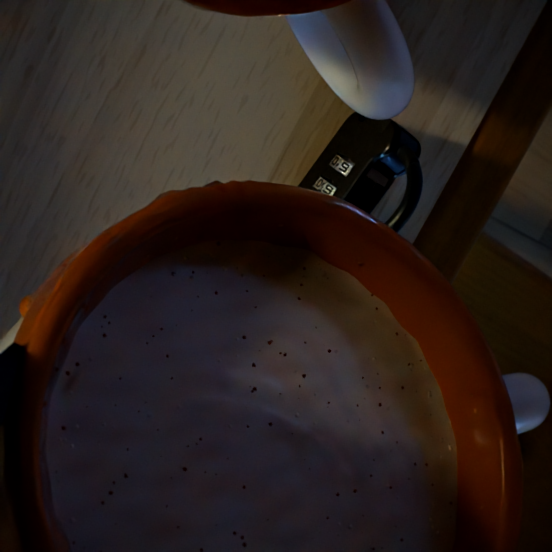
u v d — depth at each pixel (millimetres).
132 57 271
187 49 275
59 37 264
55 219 280
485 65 304
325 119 294
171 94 278
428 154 308
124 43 269
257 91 285
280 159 294
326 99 292
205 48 276
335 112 294
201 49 276
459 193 316
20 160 271
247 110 286
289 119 291
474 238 324
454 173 315
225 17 275
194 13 272
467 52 301
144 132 279
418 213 314
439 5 293
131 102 275
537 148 1205
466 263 681
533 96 313
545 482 704
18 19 259
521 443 731
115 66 271
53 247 282
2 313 284
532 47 307
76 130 273
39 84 266
